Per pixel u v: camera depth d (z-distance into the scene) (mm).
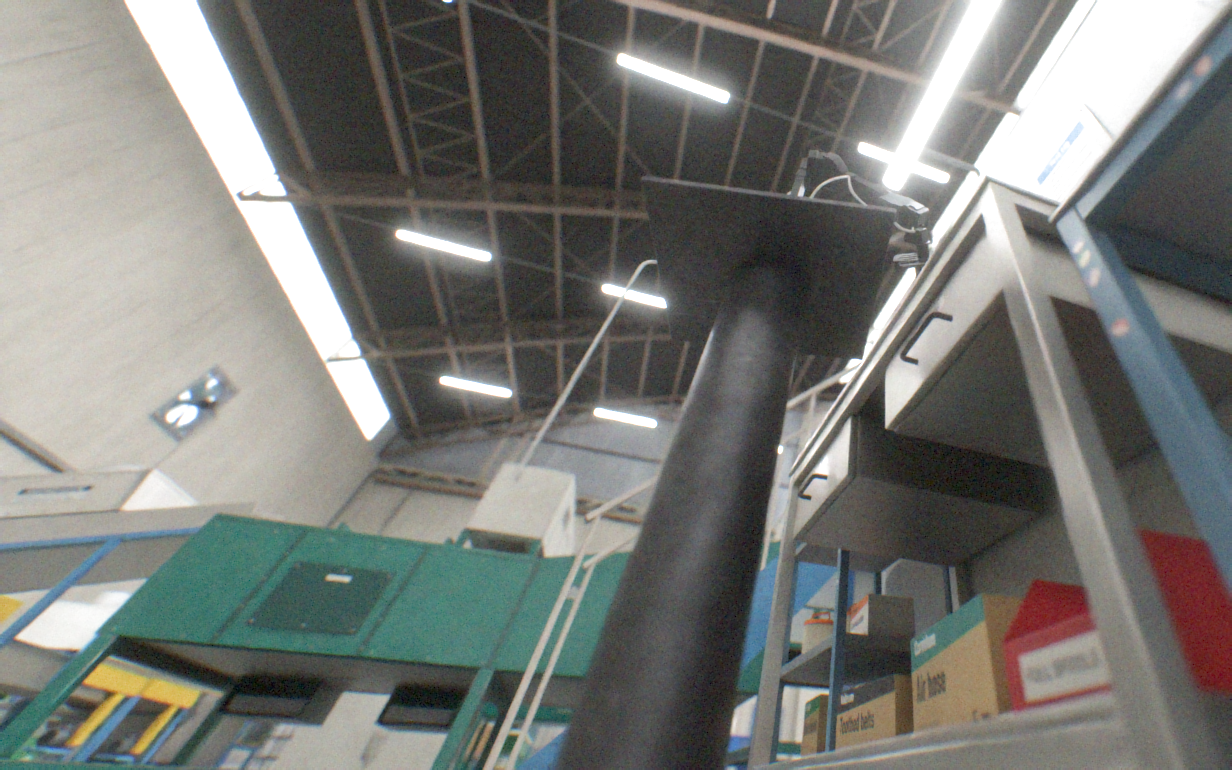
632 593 483
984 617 707
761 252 870
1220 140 600
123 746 5483
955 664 754
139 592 2640
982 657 688
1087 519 406
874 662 1436
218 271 7868
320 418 11003
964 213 852
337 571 2963
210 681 3206
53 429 6481
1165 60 1384
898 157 2461
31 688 4429
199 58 6776
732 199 796
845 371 3270
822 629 1669
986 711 650
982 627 706
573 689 3387
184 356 7779
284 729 7305
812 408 2978
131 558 3215
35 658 4385
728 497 557
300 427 10527
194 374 8018
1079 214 646
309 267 9542
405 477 13666
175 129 6725
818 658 1416
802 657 1492
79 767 2231
